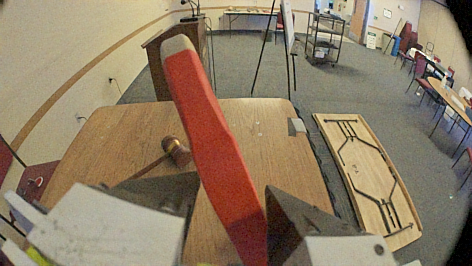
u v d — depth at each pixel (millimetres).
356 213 1294
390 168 1549
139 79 3280
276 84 2928
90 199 53
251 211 96
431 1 2874
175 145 456
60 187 403
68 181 421
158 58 1483
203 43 1654
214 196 92
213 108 97
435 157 1592
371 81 3175
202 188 419
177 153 437
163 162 476
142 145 523
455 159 1466
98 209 50
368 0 4352
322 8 8843
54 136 1343
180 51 100
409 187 1378
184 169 459
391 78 3419
